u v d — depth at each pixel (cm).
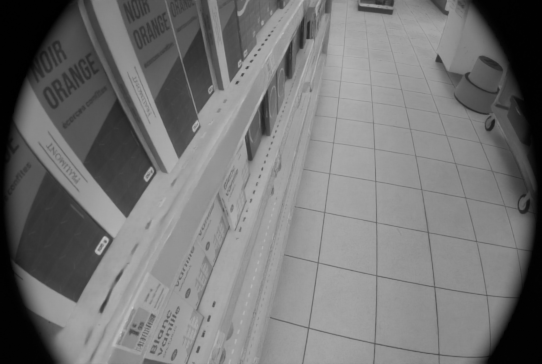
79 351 15.0
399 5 406.0
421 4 421.9
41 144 13.0
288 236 129.7
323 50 244.7
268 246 78.4
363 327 100.5
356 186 148.1
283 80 74.0
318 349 96.6
